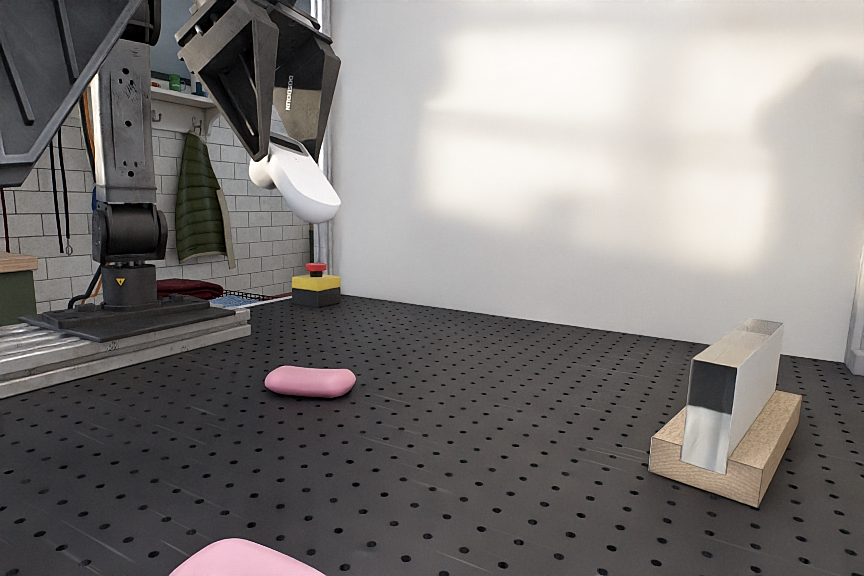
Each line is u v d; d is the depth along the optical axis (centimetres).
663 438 41.8
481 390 60.1
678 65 79.6
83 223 196.6
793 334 76.8
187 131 227.7
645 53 81.6
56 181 187.4
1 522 34.3
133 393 56.8
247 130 40.8
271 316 94.7
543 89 90.1
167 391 57.6
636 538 34.1
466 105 97.4
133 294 70.3
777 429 44.0
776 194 75.6
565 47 87.4
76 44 21.0
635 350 78.1
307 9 284.3
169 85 211.6
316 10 108.5
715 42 76.9
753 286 78.5
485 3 93.2
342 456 44.1
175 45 221.1
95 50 21.4
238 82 40.7
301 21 43.2
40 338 62.3
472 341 81.0
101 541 32.6
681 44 79.1
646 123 82.8
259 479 40.2
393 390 59.5
